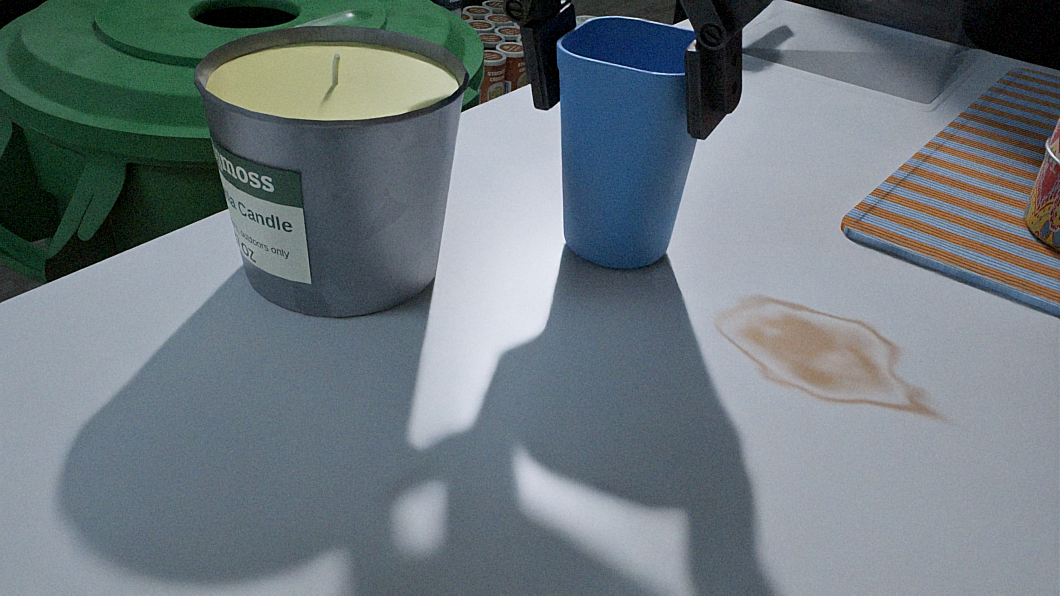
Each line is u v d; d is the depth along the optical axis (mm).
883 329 425
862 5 1055
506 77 2367
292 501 318
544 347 398
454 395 368
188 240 449
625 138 406
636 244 438
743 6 356
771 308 433
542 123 588
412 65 415
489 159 541
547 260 455
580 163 424
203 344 384
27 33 1106
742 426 364
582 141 417
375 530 310
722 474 342
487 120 586
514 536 312
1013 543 324
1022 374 404
